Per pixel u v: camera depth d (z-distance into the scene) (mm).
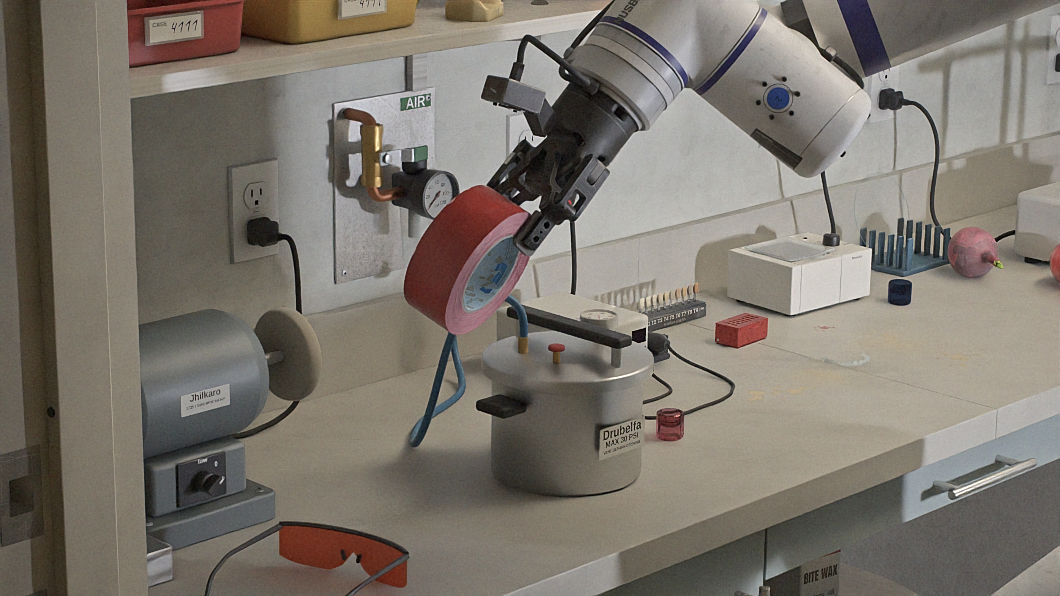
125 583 1804
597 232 3156
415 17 2639
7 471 1705
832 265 3214
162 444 2352
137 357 1769
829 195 3473
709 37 2163
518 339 2534
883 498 2727
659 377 2927
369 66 2810
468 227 2069
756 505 2521
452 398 2811
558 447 2503
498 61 2960
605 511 2482
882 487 2721
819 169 2201
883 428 2750
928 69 3616
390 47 2491
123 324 1753
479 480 2567
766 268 3198
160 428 2332
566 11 2692
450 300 2077
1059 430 2976
